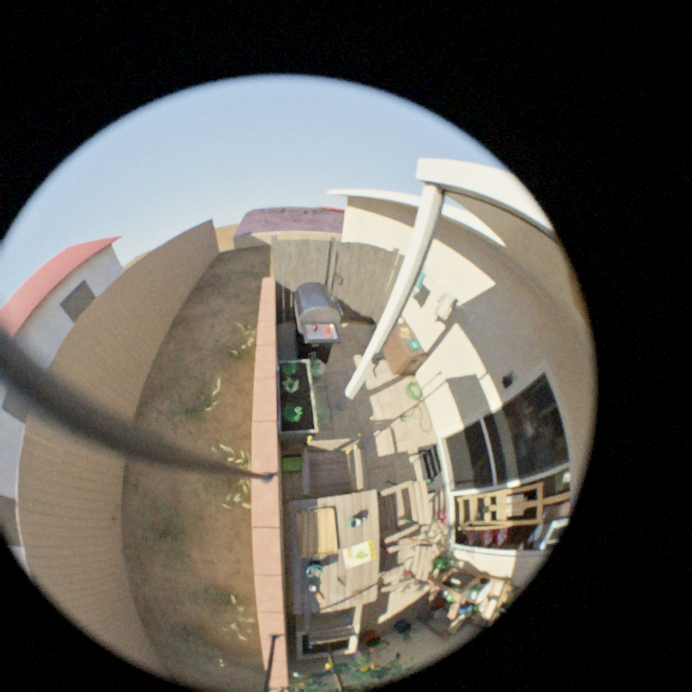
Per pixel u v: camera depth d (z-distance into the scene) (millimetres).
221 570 1339
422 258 584
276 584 716
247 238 5974
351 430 2233
